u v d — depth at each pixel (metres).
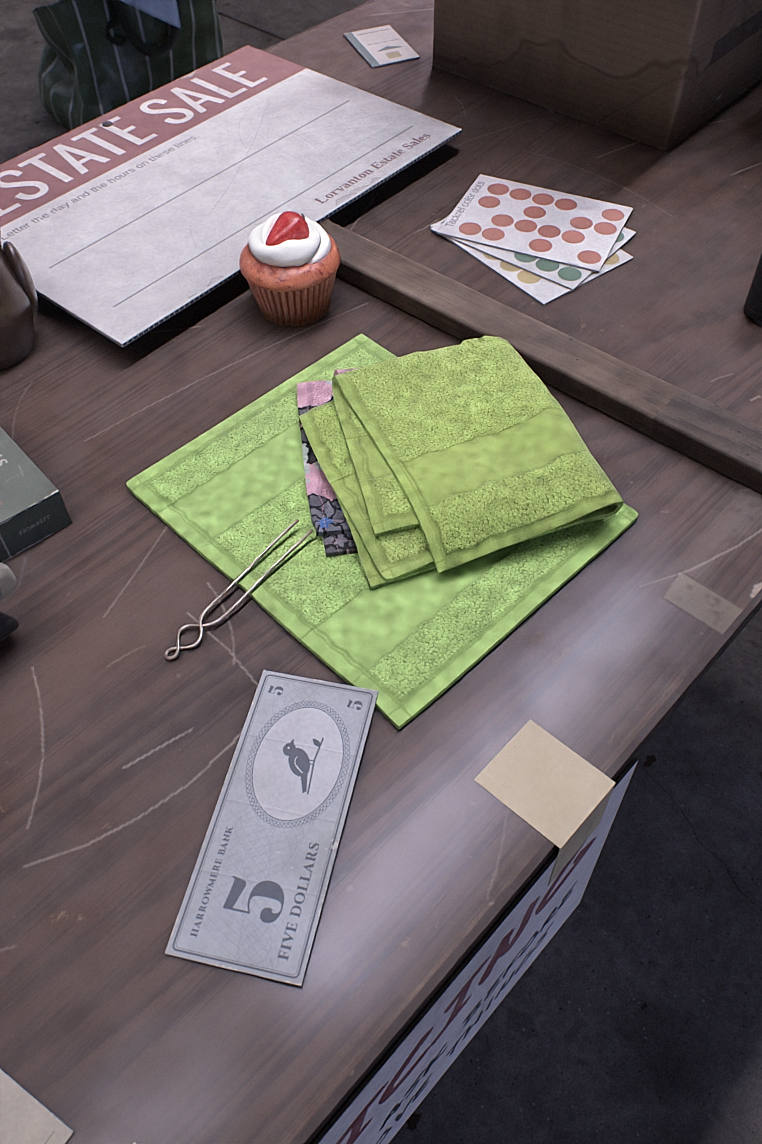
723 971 1.143
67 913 0.462
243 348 0.725
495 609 0.564
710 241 0.802
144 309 0.720
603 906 1.194
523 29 0.914
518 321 0.709
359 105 0.913
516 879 0.468
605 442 0.656
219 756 0.512
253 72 0.960
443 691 0.533
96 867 0.475
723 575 0.582
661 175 0.868
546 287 0.763
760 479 0.614
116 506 0.627
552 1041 1.099
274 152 0.861
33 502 0.589
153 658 0.552
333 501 0.609
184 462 0.645
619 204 0.840
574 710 0.526
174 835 0.485
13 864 0.477
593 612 0.567
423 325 0.739
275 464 0.642
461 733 0.518
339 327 0.739
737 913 1.186
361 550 0.580
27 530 0.597
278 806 0.489
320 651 0.547
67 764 0.511
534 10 0.894
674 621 0.562
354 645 0.549
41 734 0.523
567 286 0.761
